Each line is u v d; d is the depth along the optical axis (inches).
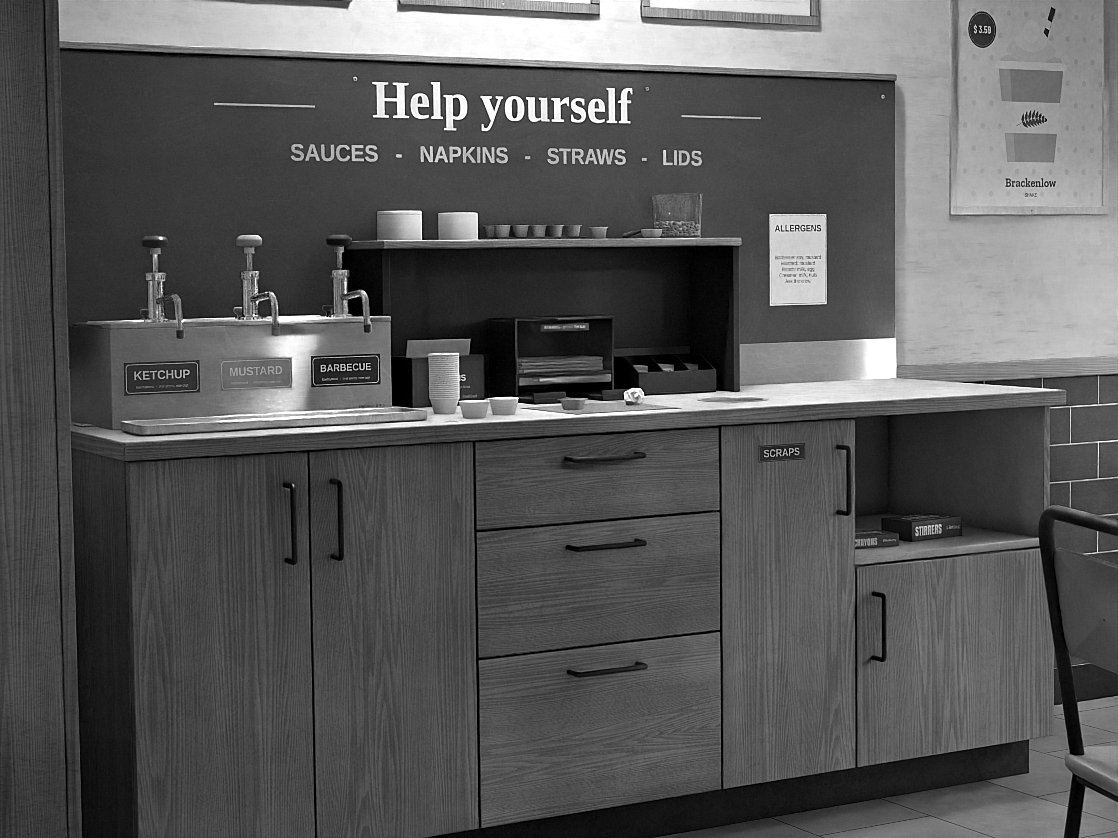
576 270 191.53
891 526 191.86
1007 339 218.31
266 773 154.25
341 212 179.79
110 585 152.27
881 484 209.94
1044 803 184.58
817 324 205.22
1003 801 185.40
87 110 168.45
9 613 100.97
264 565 153.24
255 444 151.48
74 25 168.33
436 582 160.24
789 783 181.74
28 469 101.02
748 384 201.49
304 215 178.14
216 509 151.17
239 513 152.05
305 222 178.22
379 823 159.02
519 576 163.78
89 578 156.55
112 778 153.95
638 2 194.06
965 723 187.02
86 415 162.53
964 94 213.46
